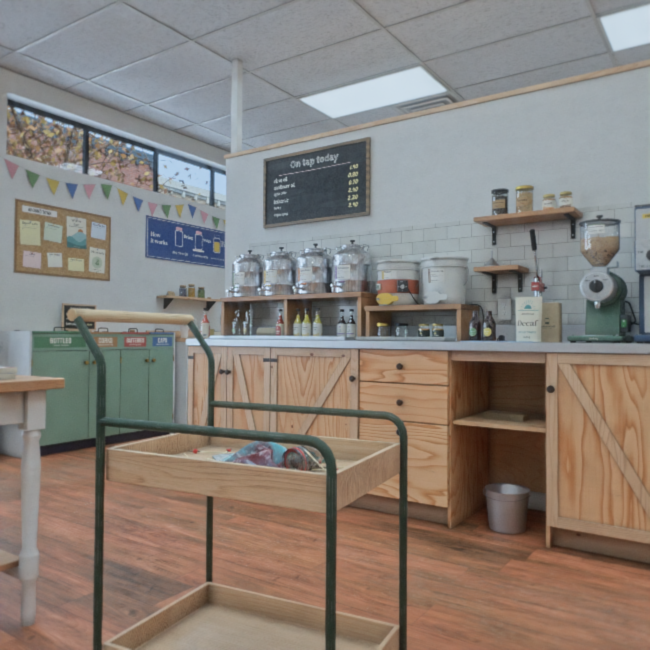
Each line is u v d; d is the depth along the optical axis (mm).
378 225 3807
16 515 3051
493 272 3261
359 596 2126
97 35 4248
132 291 5774
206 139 6478
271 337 3693
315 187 4076
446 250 3530
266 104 5486
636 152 2989
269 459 1380
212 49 4443
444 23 4052
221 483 1262
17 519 2985
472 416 3060
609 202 3053
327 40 4297
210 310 6634
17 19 4039
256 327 4319
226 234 4547
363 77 4906
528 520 3023
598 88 3095
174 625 1601
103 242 5505
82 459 4433
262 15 3954
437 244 3563
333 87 5090
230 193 4533
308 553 2544
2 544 2629
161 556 2498
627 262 2988
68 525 2896
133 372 5202
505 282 3329
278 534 2785
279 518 3029
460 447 2991
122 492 3510
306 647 1492
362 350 3162
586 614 1999
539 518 3057
